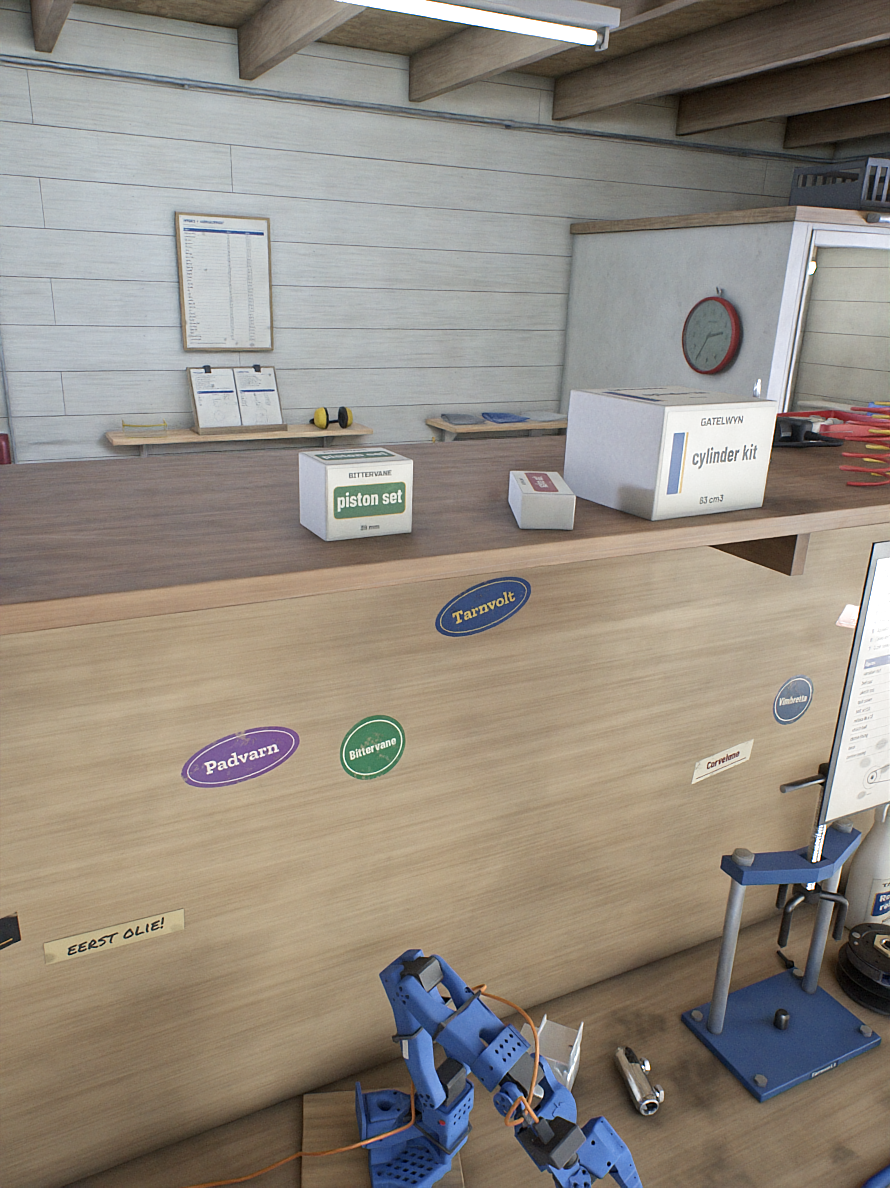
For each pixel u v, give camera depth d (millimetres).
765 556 909
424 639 941
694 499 807
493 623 975
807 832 1364
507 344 3678
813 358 4356
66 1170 947
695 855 1259
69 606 561
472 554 684
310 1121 1016
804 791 1328
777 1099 1080
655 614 1080
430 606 932
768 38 2534
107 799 838
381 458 709
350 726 934
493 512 804
